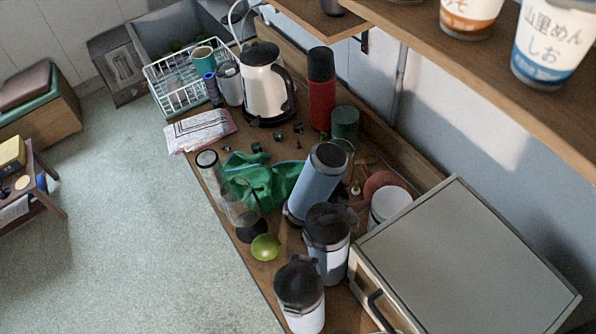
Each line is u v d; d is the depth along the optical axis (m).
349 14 0.693
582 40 0.278
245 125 1.105
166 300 1.636
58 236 1.915
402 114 0.895
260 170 0.938
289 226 0.872
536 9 0.289
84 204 2.044
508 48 0.394
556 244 0.612
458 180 0.660
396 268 0.567
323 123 1.013
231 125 1.097
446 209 0.623
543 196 0.599
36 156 1.996
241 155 0.984
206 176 0.782
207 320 1.562
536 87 0.345
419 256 0.575
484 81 0.359
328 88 0.914
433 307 0.520
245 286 1.650
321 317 0.624
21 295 1.691
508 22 0.431
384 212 0.700
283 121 1.085
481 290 0.525
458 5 0.376
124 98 2.573
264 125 1.081
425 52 0.417
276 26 1.317
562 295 0.497
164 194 2.033
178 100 1.182
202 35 1.843
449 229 0.599
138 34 1.720
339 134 0.937
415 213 0.626
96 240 1.878
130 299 1.650
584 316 0.602
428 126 0.824
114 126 2.457
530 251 0.553
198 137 1.060
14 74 2.291
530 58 0.327
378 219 0.710
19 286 1.726
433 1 0.475
